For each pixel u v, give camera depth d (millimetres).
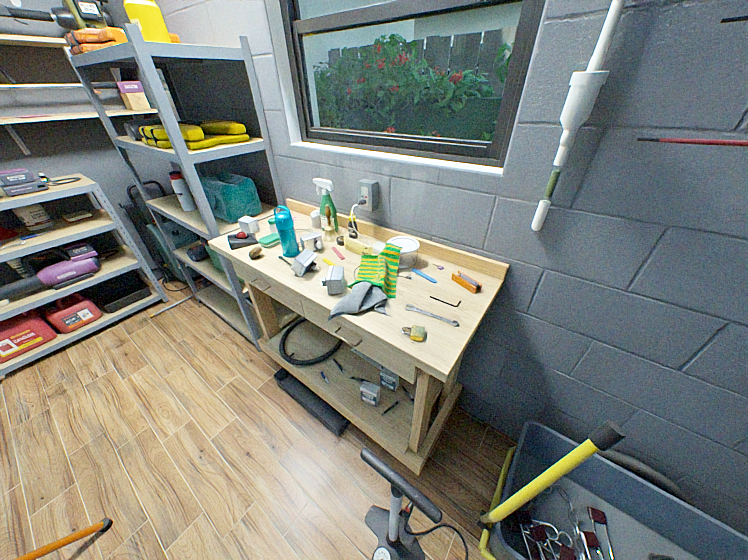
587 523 948
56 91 1757
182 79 1622
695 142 532
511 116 801
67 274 1790
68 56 1342
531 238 858
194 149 1190
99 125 1952
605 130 644
